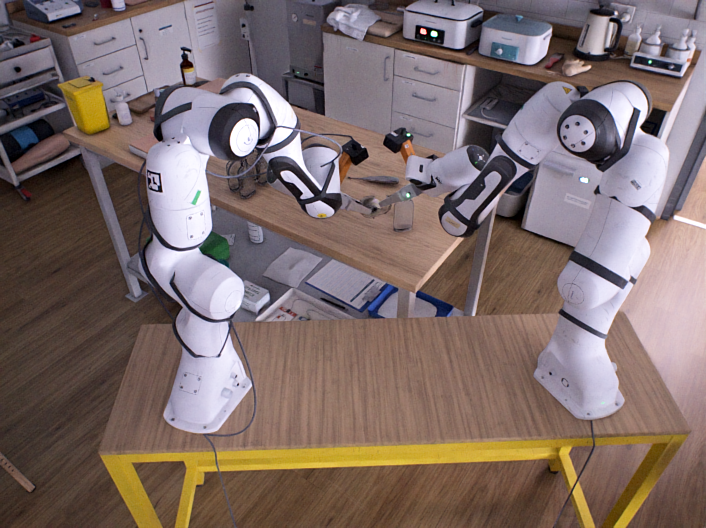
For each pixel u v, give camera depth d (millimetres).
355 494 1994
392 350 1452
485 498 1984
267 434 1259
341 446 1249
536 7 3073
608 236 1089
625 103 996
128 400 1328
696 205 3421
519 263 2986
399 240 1663
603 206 1077
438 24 2871
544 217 3052
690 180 3237
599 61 2799
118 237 2532
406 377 1385
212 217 2921
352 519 1924
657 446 1348
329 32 3224
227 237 2776
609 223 1078
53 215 3310
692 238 3163
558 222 3019
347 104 3446
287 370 1400
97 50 3358
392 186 1892
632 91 1023
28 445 2136
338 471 2062
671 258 3024
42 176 3650
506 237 3162
